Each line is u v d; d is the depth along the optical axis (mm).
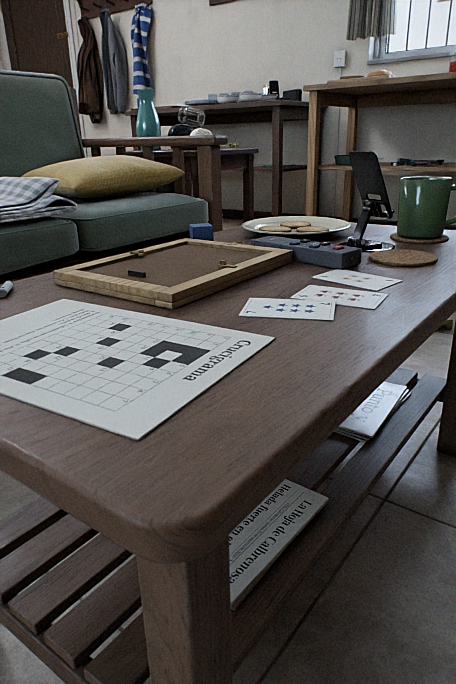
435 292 582
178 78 4014
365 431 810
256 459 288
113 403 350
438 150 3062
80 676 477
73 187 1434
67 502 280
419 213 833
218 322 505
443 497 904
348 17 3022
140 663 472
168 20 3906
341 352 428
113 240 1405
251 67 3618
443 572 750
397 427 841
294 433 313
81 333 479
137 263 698
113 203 1467
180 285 569
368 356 419
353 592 720
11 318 526
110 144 1923
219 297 585
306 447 323
